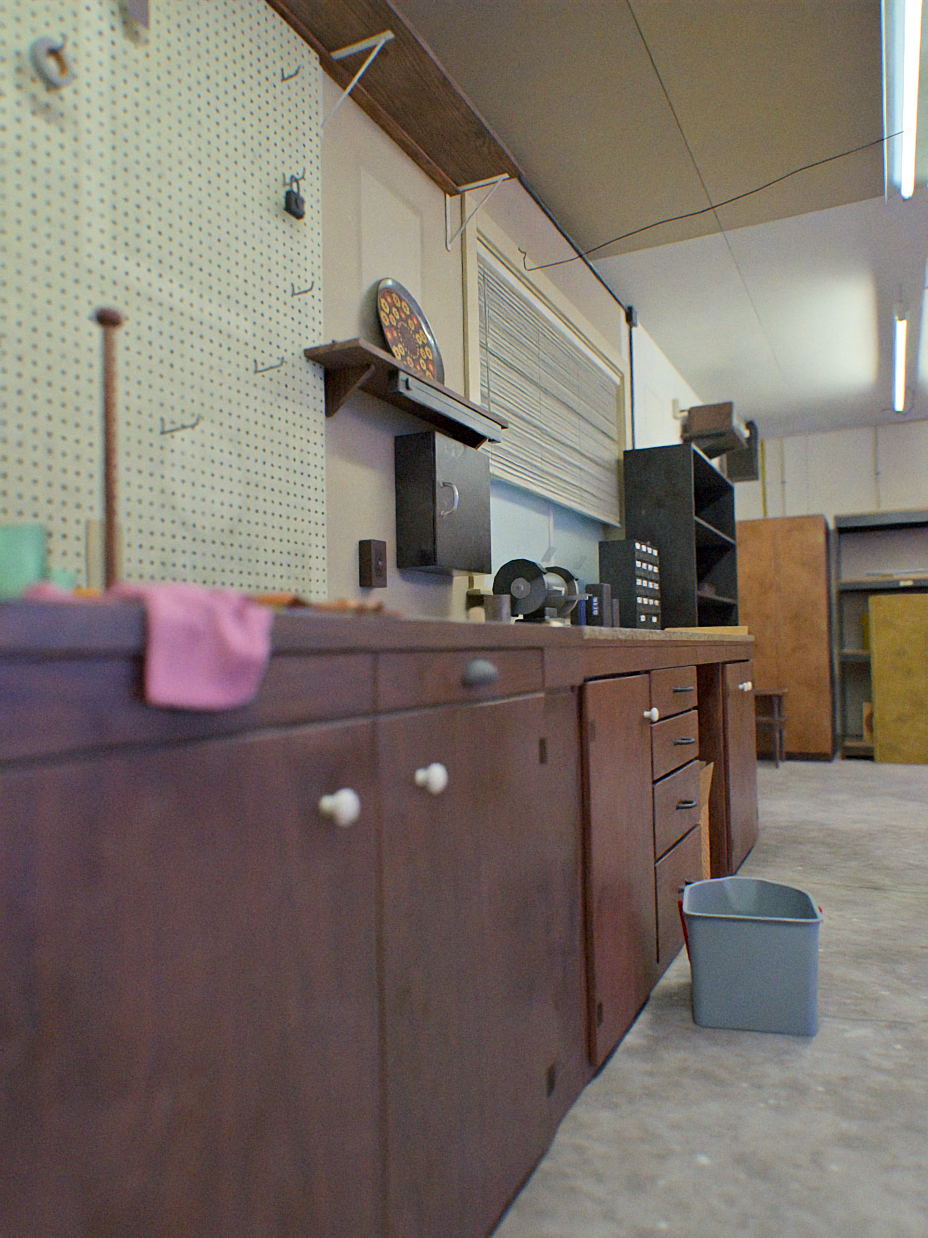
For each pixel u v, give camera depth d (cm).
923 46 237.0
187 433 159.4
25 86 131.4
